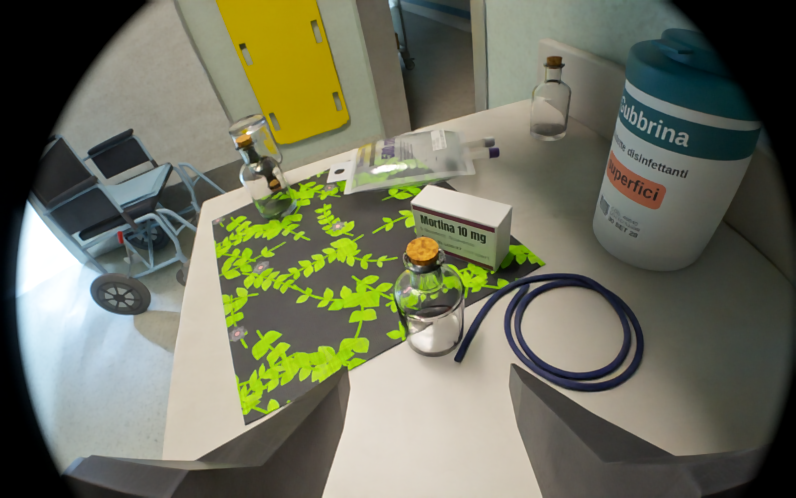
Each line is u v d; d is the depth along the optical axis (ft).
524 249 1.062
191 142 6.277
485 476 0.686
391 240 1.194
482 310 0.927
